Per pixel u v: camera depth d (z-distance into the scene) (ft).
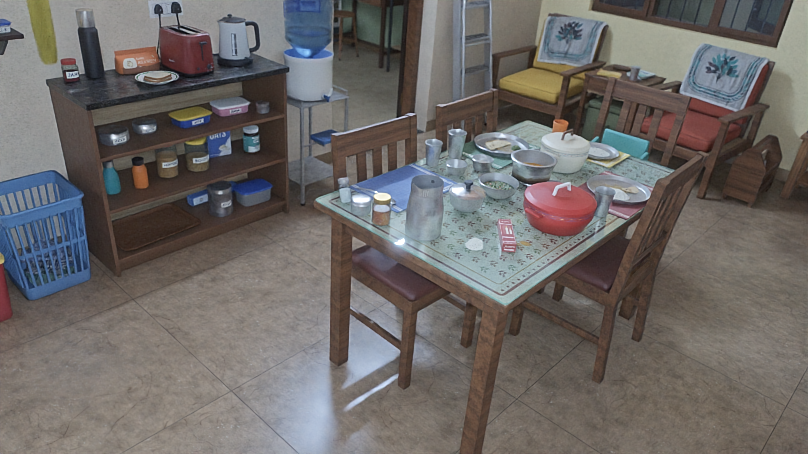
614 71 16.255
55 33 9.142
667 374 8.882
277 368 8.424
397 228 6.974
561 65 17.492
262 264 10.574
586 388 8.515
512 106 19.005
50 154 9.747
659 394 8.515
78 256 10.034
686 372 8.949
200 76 9.925
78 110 8.813
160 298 9.566
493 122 9.920
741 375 8.978
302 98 11.782
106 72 9.759
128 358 8.386
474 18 16.261
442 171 8.410
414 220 6.630
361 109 17.780
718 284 11.056
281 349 8.759
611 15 17.088
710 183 14.953
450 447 7.467
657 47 16.468
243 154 11.584
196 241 10.975
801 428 8.152
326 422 7.666
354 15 21.867
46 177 9.709
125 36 9.896
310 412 7.787
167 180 10.439
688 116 15.029
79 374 8.067
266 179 12.262
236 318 9.280
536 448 7.547
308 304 9.701
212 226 10.970
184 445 7.215
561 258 6.665
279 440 7.375
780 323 10.161
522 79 16.793
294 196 12.824
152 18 10.101
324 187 13.283
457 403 8.100
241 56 10.548
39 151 9.609
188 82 9.619
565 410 8.129
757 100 14.679
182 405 7.737
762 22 15.675
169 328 8.976
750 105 14.613
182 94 10.968
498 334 6.334
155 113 10.733
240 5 11.168
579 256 6.750
